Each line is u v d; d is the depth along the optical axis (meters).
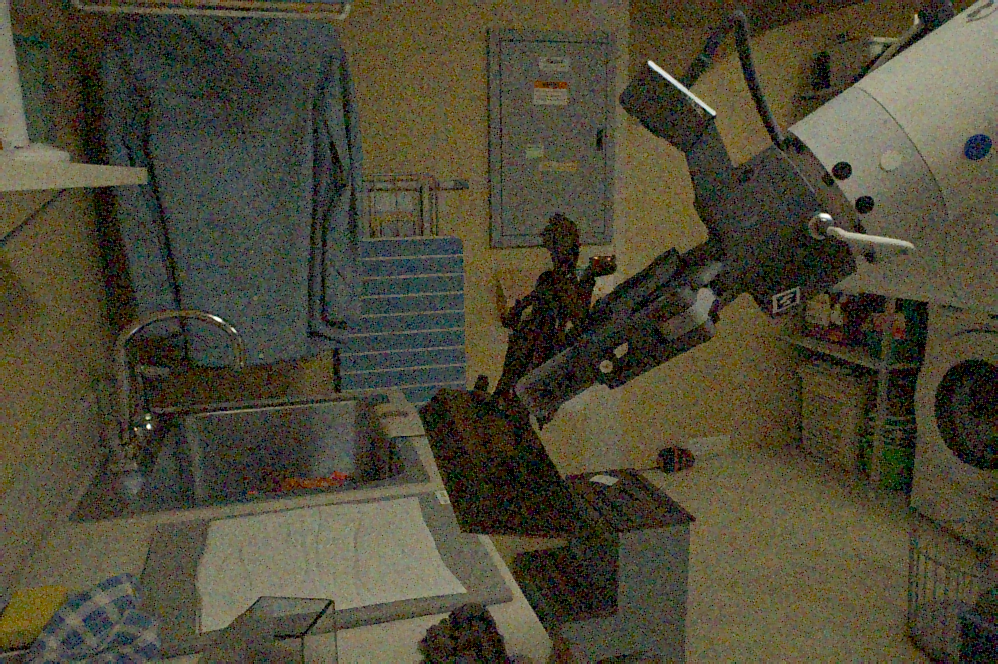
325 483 1.587
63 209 1.455
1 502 1.012
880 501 3.469
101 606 0.847
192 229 1.629
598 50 2.299
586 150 2.347
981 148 0.343
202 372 2.214
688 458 3.862
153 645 0.817
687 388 3.834
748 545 3.078
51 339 1.325
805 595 2.711
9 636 0.834
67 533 1.153
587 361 0.388
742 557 2.983
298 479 1.533
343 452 1.809
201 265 1.649
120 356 1.411
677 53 3.499
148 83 1.560
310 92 1.637
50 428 1.287
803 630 2.506
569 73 2.290
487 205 2.334
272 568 1.014
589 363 0.386
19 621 0.842
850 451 3.769
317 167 1.692
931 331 3.174
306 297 1.714
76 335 1.488
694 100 0.374
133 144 1.597
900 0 3.891
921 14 0.379
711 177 0.389
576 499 2.487
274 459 1.771
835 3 3.160
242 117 1.641
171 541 1.095
